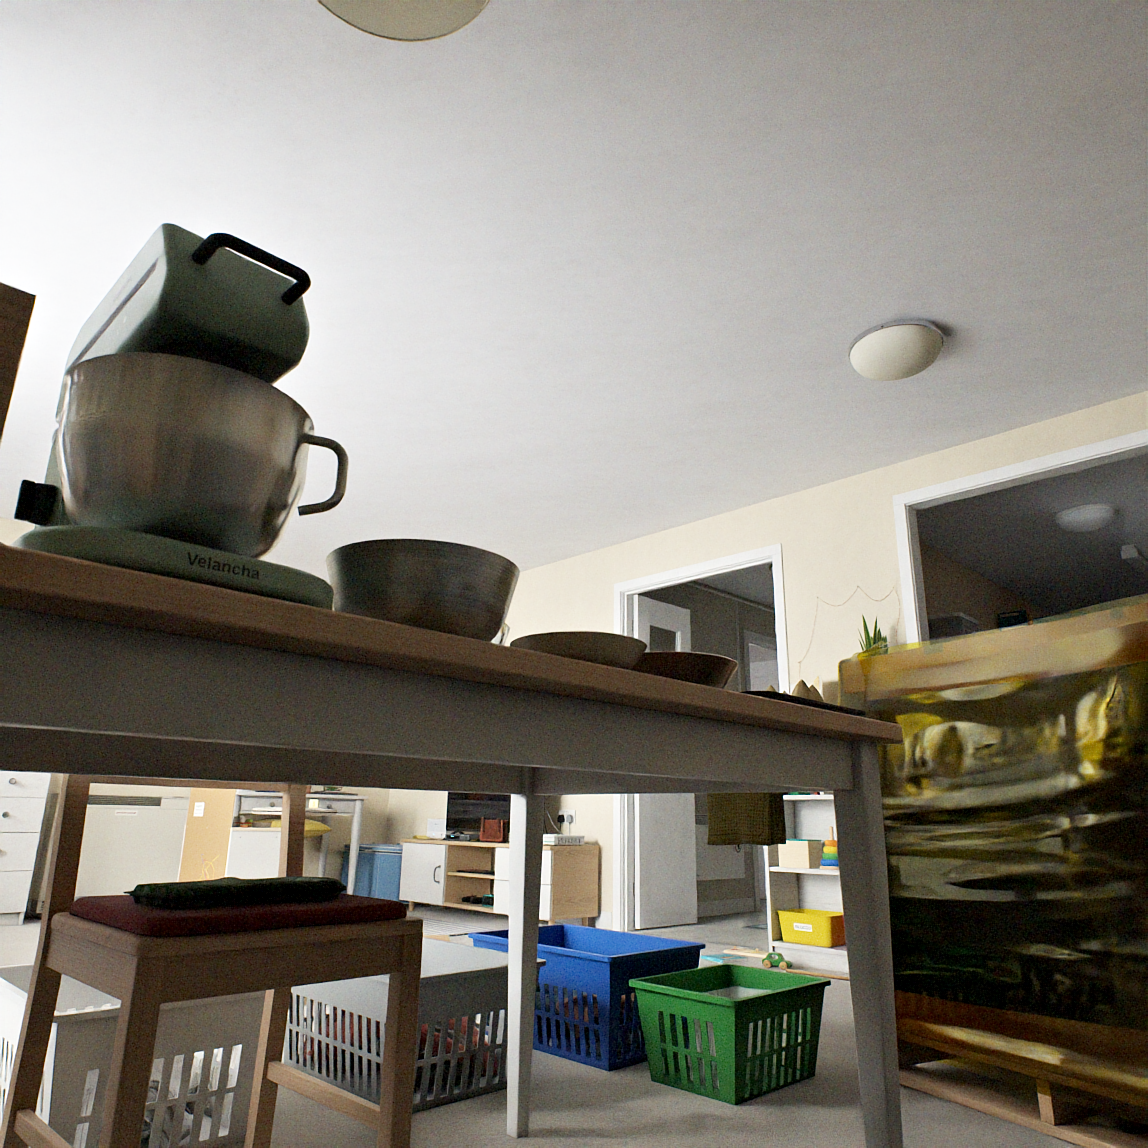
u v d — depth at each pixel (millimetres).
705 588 6299
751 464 4208
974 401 3547
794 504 4542
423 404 3661
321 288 2870
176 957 1002
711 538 4903
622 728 942
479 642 751
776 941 3803
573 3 1853
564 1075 2041
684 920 5086
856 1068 2146
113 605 544
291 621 627
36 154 2306
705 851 5576
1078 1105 1735
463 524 5141
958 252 2631
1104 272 2712
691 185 2375
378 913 1195
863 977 1218
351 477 4462
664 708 979
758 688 7413
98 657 580
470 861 5495
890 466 4184
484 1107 1803
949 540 5265
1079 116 2121
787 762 1167
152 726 596
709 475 4351
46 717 552
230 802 4223
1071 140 2195
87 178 2391
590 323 3043
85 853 5003
